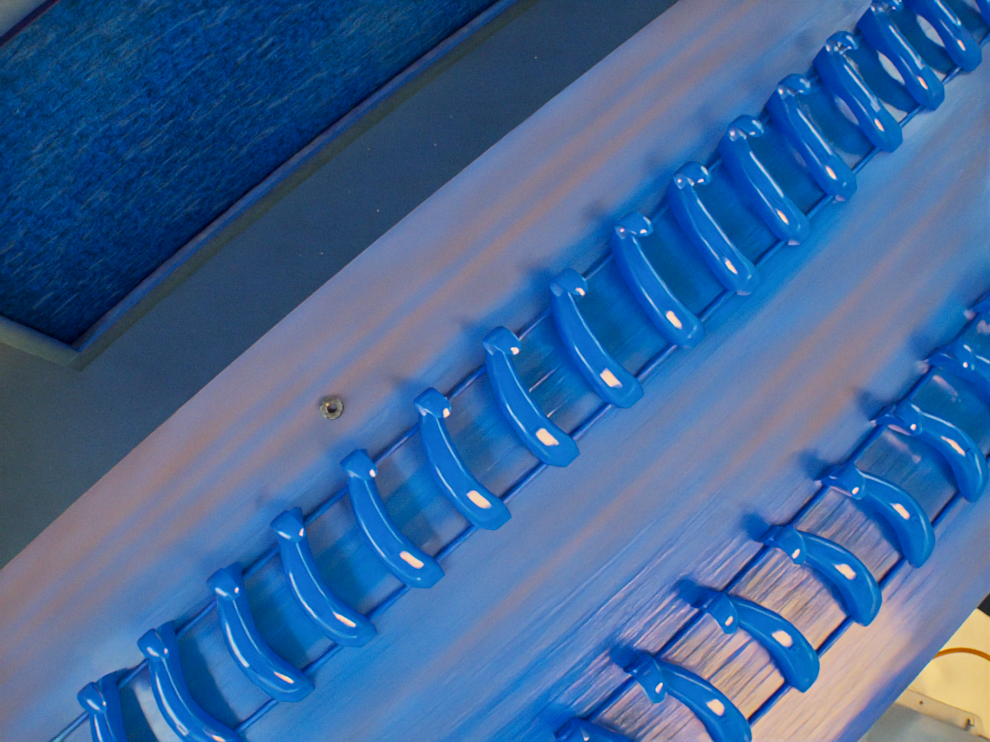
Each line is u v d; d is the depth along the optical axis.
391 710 0.737
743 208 0.846
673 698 0.730
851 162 0.856
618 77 0.889
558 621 0.753
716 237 0.792
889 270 0.824
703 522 0.770
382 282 0.839
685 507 0.774
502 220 0.851
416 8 1.549
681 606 0.751
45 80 1.010
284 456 0.799
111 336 1.601
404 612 0.759
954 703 0.842
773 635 0.698
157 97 1.215
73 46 1.001
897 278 0.822
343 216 1.676
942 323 0.808
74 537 0.786
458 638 0.752
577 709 0.732
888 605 0.741
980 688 0.844
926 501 0.764
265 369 0.822
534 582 0.762
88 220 1.327
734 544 0.763
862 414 0.788
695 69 0.889
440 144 1.709
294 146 1.650
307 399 0.813
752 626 0.703
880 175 0.851
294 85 1.470
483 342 0.773
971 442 0.734
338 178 1.698
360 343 0.825
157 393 1.600
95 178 1.255
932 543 0.729
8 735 0.737
